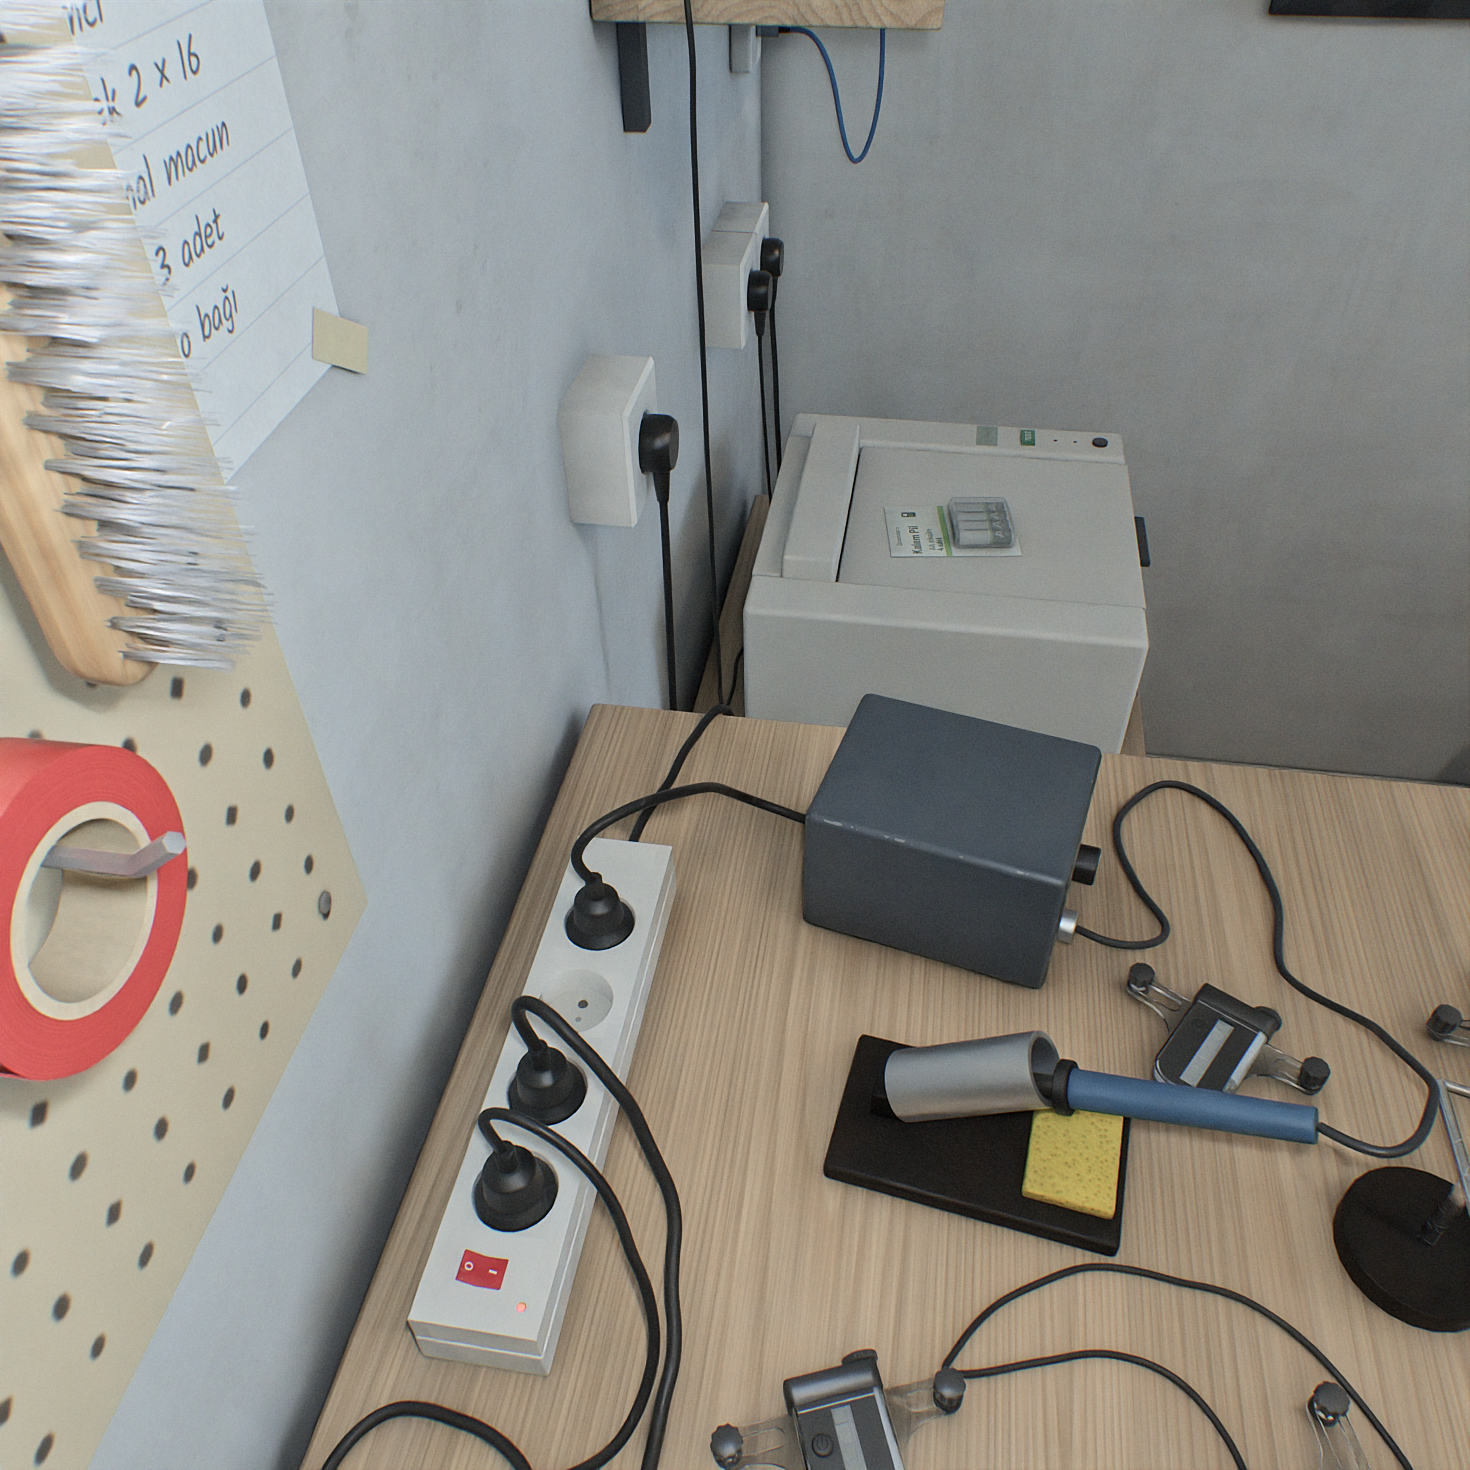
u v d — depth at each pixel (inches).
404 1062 24.17
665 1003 26.54
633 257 35.60
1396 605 67.27
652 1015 26.32
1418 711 71.75
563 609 32.04
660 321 39.82
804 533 43.85
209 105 14.68
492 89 23.72
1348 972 26.91
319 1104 20.58
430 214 21.47
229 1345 18.36
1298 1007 26.26
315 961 16.96
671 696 37.36
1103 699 42.05
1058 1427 20.27
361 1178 22.63
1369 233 54.86
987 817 25.35
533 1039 22.17
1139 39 51.25
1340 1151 23.81
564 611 32.15
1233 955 27.29
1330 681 71.32
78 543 8.80
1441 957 27.18
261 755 14.98
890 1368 20.99
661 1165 21.50
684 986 26.86
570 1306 21.82
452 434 23.44
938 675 42.49
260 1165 18.76
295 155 16.70
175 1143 13.94
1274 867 29.17
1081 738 43.37
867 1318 21.60
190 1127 14.22
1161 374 60.69
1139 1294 21.85
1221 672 72.12
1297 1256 22.32
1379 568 65.93
